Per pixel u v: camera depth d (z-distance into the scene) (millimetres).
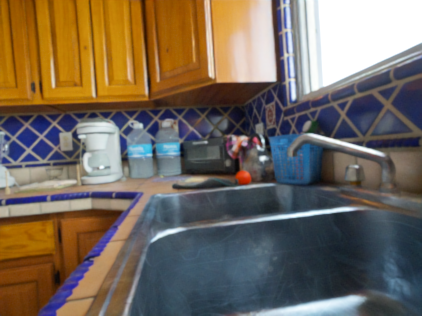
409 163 571
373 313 434
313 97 938
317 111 918
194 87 1225
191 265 436
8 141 1567
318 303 461
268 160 1030
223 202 851
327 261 477
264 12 1180
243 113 1814
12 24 1275
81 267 309
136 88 1379
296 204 821
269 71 1187
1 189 1434
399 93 582
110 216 1090
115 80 1364
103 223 1080
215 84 1233
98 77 1345
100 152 1535
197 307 431
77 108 1559
